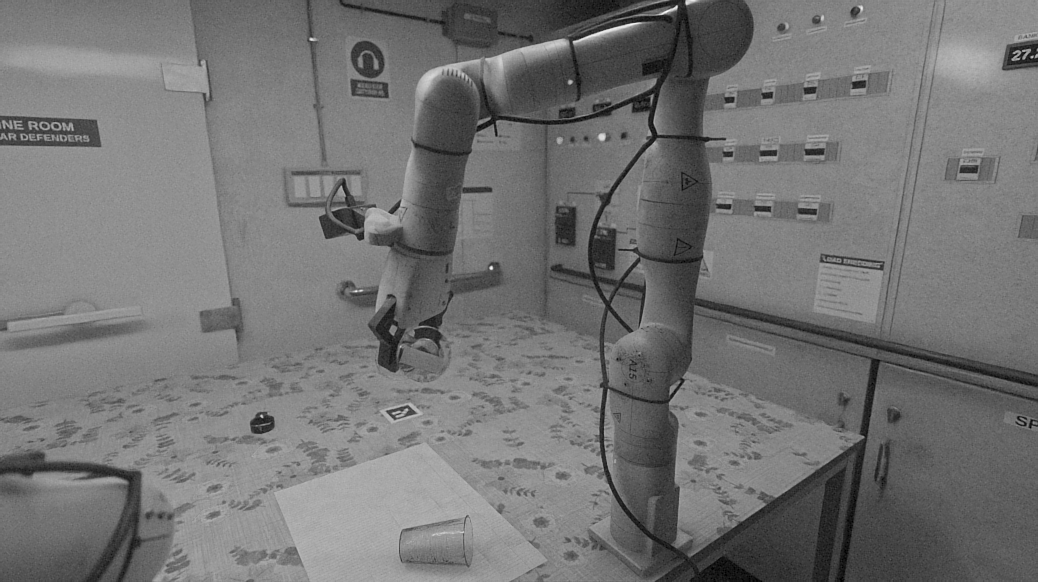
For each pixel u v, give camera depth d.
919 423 1.285
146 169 1.464
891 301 1.295
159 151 1.474
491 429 1.153
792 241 1.476
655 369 0.685
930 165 1.197
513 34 2.126
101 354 1.480
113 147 1.413
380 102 1.869
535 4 2.177
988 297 1.146
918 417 1.285
